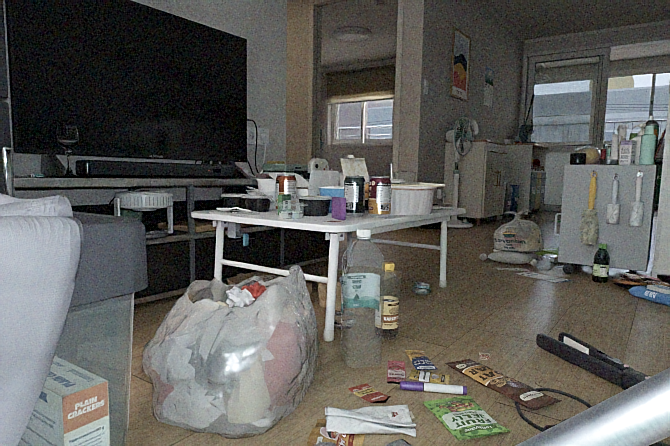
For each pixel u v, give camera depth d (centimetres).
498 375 101.3
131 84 171.0
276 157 256.6
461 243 314.7
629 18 543.2
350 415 82.2
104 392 52.8
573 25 571.8
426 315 150.8
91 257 46.1
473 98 497.4
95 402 52.0
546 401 90.3
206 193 219.6
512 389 94.5
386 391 97.3
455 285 193.1
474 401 90.8
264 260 197.7
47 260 40.0
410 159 404.1
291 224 122.7
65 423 49.5
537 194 597.4
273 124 252.6
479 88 509.9
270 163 241.9
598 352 111.3
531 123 624.5
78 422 50.6
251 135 237.0
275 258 203.2
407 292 180.0
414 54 394.3
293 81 471.6
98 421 52.5
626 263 205.0
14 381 39.0
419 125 397.2
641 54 697.9
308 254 221.9
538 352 120.7
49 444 51.4
